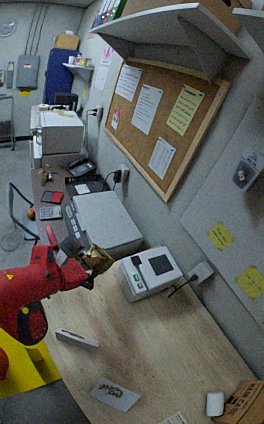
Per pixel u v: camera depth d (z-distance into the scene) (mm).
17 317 227
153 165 864
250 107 421
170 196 807
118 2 398
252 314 526
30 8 943
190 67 560
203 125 575
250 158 407
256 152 388
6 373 322
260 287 496
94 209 928
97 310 586
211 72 460
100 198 1004
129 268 620
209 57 406
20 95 2058
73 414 585
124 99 966
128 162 1082
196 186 691
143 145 901
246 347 563
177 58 593
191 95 585
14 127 2405
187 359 531
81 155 1448
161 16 296
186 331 625
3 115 2104
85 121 1657
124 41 742
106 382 371
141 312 638
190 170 700
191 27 300
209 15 216
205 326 663
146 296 675
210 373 495
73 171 1318
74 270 433
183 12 236
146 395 388
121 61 899
